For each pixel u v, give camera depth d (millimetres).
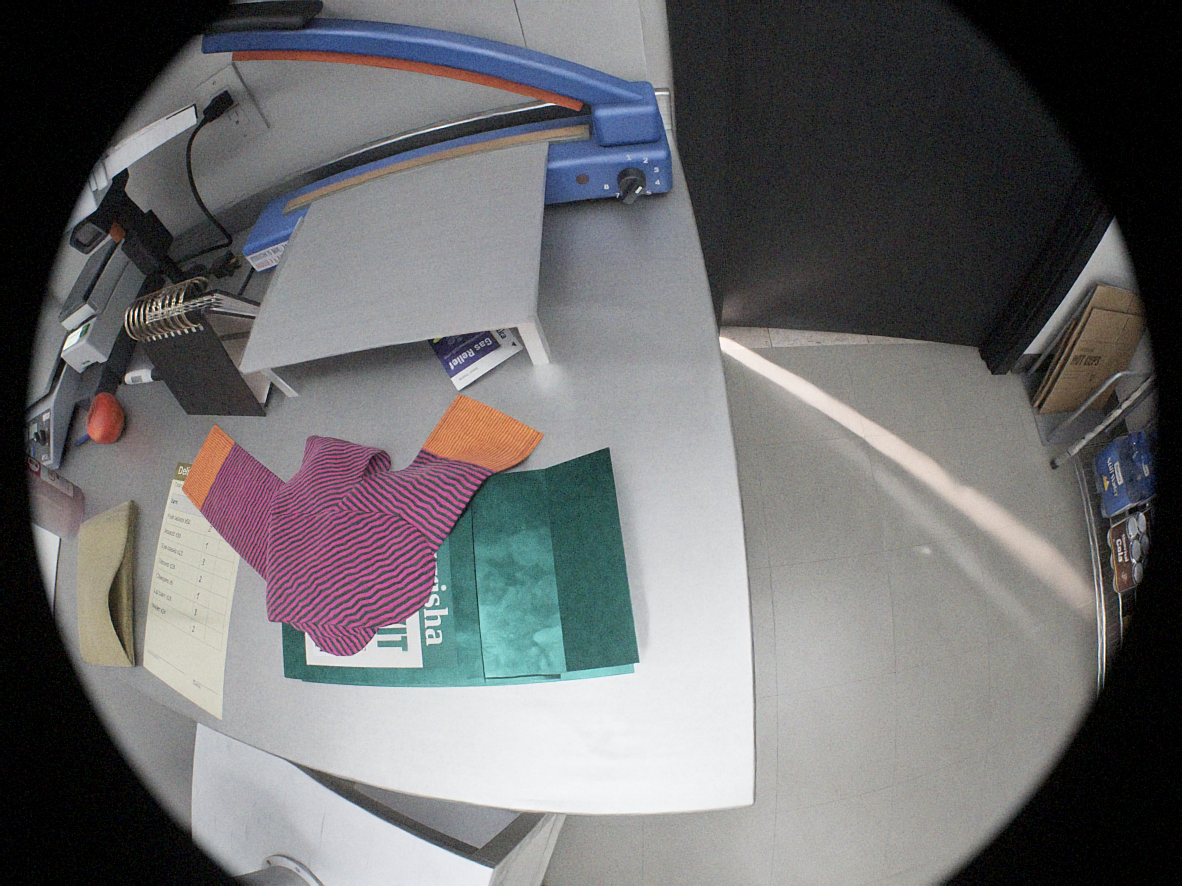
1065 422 1005
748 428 1291
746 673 266
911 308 1195
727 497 311
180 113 239
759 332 1402
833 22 552
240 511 352
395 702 283
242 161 458
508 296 319
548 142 390
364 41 269
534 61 315
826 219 992
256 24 213
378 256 358
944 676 944
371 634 277
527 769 258
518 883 718
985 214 828
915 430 1217
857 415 1261
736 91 744
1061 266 784
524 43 391
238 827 386
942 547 1079
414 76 412
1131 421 938
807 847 828
